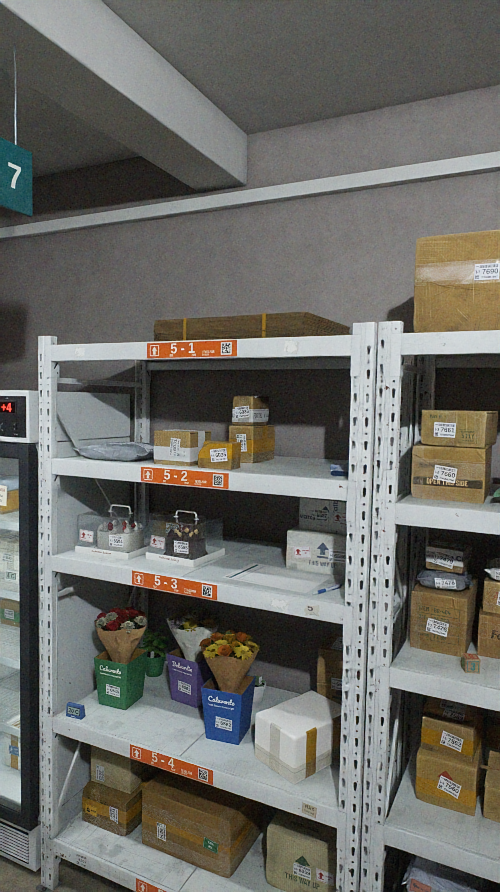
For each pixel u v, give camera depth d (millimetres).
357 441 1649
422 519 1583
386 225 2193
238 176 2359
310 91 2071
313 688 2415
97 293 2790
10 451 2210
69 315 2870
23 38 1459
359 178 2188
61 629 2367
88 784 2352
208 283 2530
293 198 2330
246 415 2108
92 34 1589
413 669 1631
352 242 2252
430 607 1745
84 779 2533
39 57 1540
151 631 2754
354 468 1688
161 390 2662
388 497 1619
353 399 1648
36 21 1418
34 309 2966
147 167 2634
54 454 2160
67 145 2549
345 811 1721
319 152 2290
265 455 2178
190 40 1791
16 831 2330
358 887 1741
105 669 2274
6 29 1425
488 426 1679
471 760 1730
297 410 2384
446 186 2096
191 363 2529
